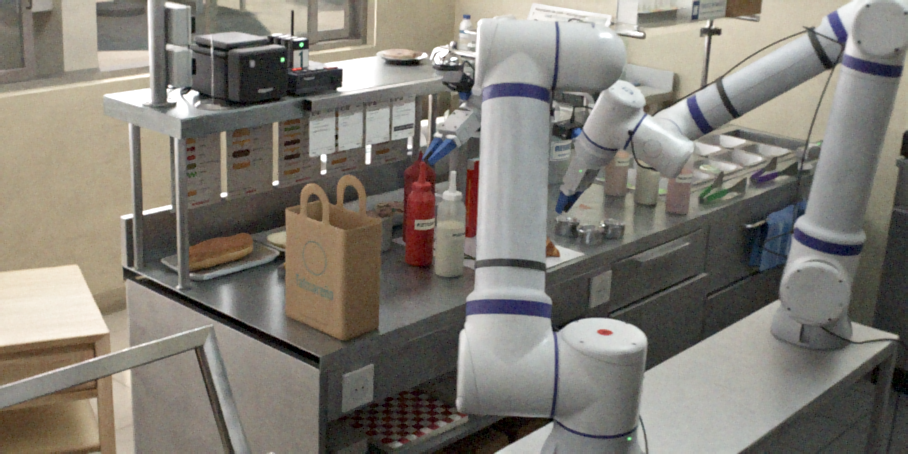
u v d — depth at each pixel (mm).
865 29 2478
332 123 2860
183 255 2654
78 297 3657
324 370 2394
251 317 2549
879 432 3039
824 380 2699
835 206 2617
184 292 2667
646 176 3455
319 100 2783
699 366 2746
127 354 1887
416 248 2882
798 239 2686
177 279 2741
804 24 4710
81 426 3637
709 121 2827
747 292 3731
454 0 5913
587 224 3280
